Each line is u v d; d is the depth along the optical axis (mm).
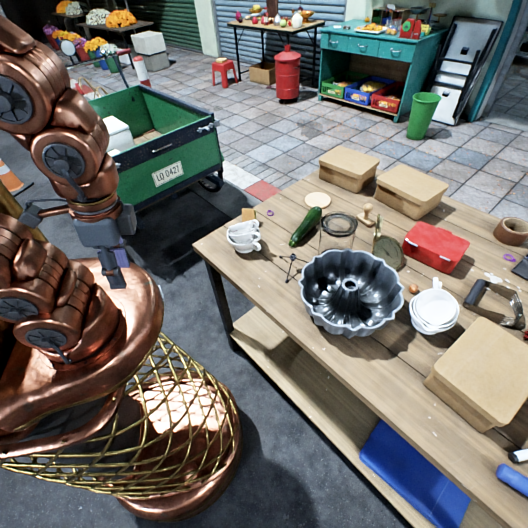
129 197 1761
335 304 815
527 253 920
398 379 701
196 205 2552
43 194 2896
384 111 3314
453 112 3114
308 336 795
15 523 1196
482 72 2933
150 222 2451
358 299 788
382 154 2871
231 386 1508
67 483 835
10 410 539
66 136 311
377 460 1061
